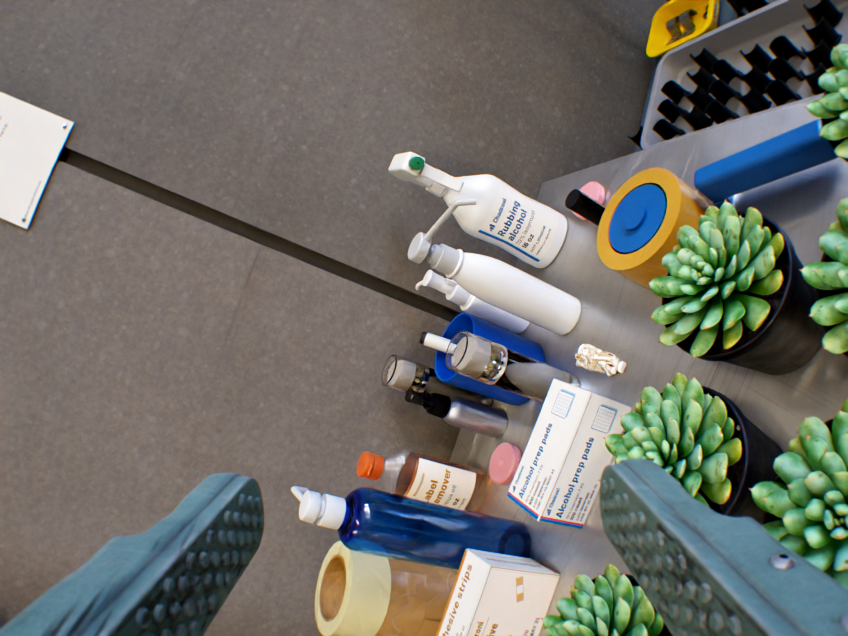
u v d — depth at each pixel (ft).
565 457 1.466
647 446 0.983
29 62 1.673
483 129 2.475
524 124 2.566
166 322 1.942
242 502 0.318
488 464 2.103
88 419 1.816
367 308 2.265
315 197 2.168
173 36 1.908
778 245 0.922
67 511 1.767
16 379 1.697
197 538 0.252
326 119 2.178
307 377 2.167
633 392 1.559
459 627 1.407
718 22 2.372
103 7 1.780
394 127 2.299
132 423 1.887
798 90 1.790
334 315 2.209
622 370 1.618
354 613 1.684
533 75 2.588
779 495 0.730
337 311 2.214
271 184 2.095
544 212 2.167
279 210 2.111
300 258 2.188
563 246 2.201
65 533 1.759
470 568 1.483
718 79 2.073
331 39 2.175
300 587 2.152
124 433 1.874
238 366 2.055
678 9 2.632
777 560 0.183
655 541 0.252
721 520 0.233
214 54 1.981
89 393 1.819
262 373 2.094
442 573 1.960
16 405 1.695
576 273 2.051
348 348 2.234
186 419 1.973
